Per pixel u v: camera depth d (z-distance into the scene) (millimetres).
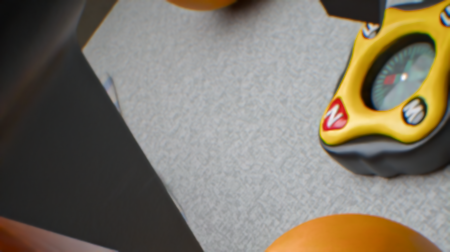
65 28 83
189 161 341
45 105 93
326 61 307
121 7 452
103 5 519
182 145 350
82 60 95
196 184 330
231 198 311
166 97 376
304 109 304
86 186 105
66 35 87
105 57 439
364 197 264
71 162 101
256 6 357
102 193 108
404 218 248
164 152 357
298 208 283
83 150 102
